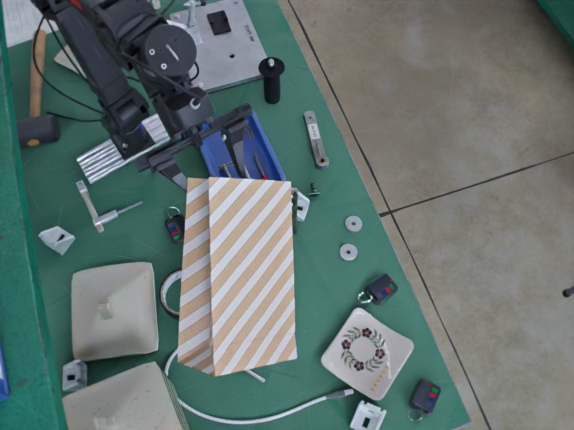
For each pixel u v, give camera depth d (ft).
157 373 2.860
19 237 1.778
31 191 3.749
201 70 4.119
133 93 3.376
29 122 3.771
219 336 2.379
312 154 3.870
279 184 2.647
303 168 3.822
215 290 2.378
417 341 3.318
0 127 1.963
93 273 3.456
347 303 3.420
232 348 2.419
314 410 3.150
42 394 1.567
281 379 3.225
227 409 3.151
